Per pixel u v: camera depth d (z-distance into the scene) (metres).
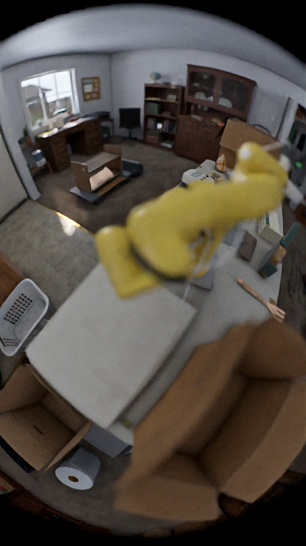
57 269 1.486
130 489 0.104
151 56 1.197
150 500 0.078
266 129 1.391
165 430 0.224
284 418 0.169
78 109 2.161
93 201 1.766
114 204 1.917
